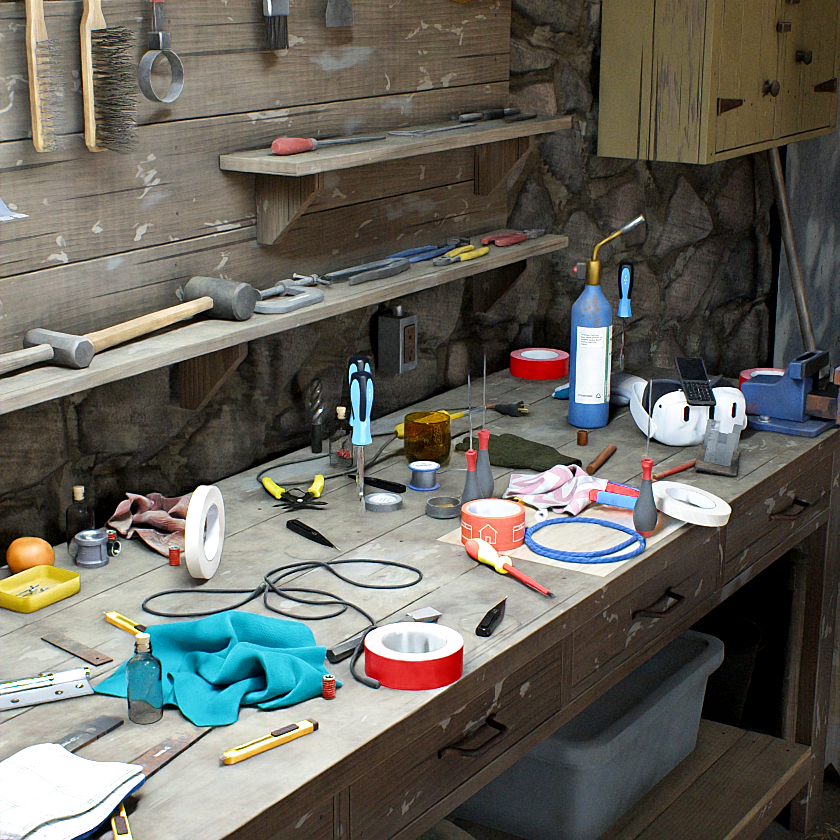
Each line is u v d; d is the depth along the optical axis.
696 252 4.361
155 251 2.555
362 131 2.961
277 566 2.413
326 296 2.751
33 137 2.264
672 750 3.305
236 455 2.840
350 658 2.104
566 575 2.386
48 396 2.196
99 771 1.740
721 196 4.429
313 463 2.893
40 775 1.746
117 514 2.527
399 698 1.993
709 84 3.580
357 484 2.712
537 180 3.589
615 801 3.106
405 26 3.024
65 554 2.455
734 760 3.375
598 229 3.866
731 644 4.006
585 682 2.469
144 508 2.547
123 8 2.420
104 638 2.160
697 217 4.292
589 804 3.002
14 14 2.250
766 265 4.778
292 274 2.853
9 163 2.282
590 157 3.786
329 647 2.137
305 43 2.787
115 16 2.409
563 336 3.787
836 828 3.516
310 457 2.907
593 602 2.333
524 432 3.085
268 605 2.259
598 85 3.790
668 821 3.139
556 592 2.323
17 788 1.718
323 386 3.031
